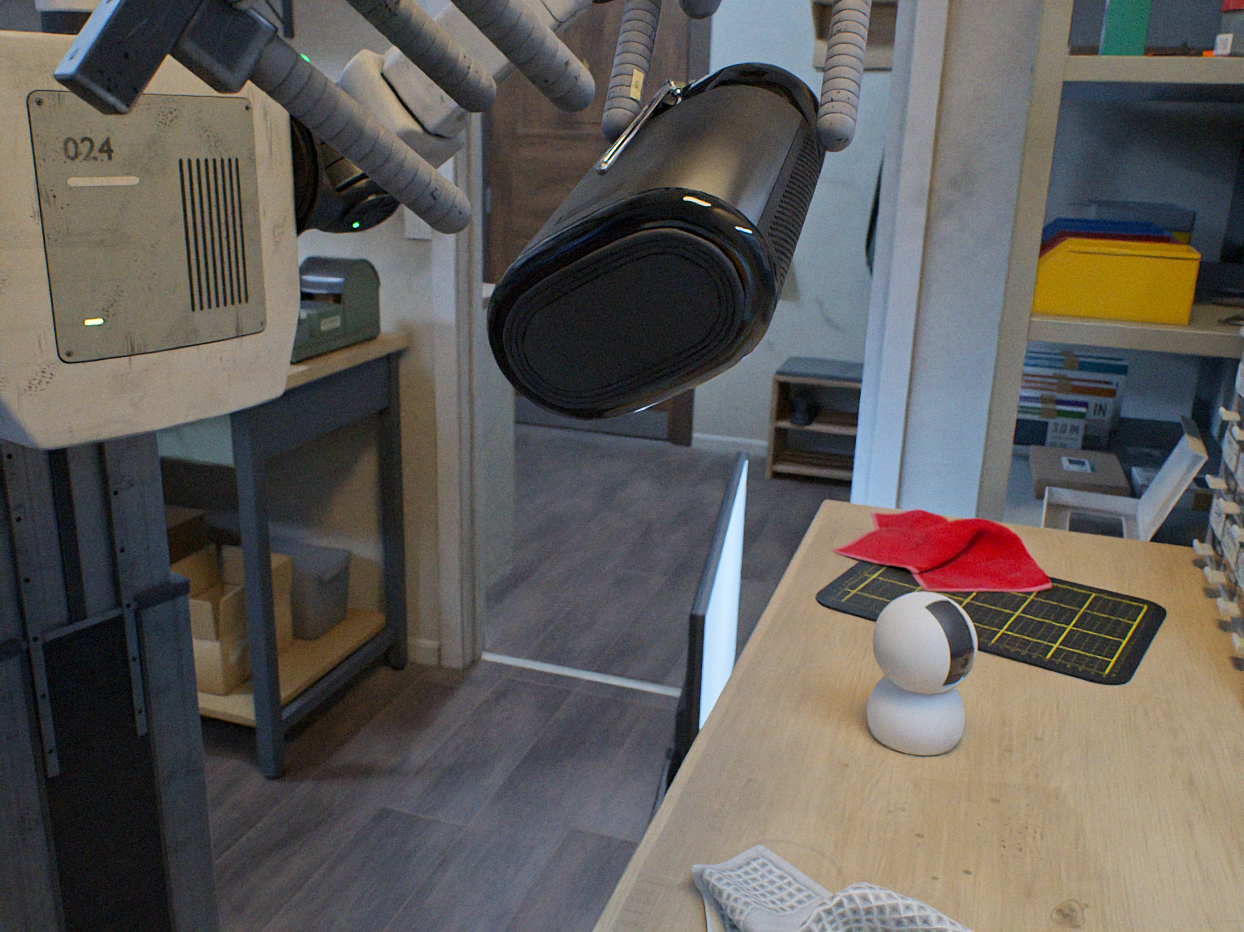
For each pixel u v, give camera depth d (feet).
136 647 3.784
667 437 16.147
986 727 2.964
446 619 9.326
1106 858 2.444
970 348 7.410
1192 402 7.060
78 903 3.798
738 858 2.389
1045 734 2.938
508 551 11.350
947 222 7.242
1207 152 6.661
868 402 8.147
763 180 1.384
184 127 2.857
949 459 7.654
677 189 1.279
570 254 1.322
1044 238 5.589
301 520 9.594
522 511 13.241
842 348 14.976
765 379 15.438
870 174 14.257
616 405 1.420
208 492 9.842
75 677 3.627
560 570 11.556
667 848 2.435
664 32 14.609
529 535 12.493
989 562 3.990
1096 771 2.775
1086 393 6.306
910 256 7.330
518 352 1.405
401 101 3.329
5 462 3.294
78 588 3.587
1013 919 2.248
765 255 1.280
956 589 3.802
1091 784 2.719
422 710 8.779
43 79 2.573
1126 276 4.443
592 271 1.317
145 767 3.918
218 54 1.112
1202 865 2.430
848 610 3.624
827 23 13.879
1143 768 2.794
